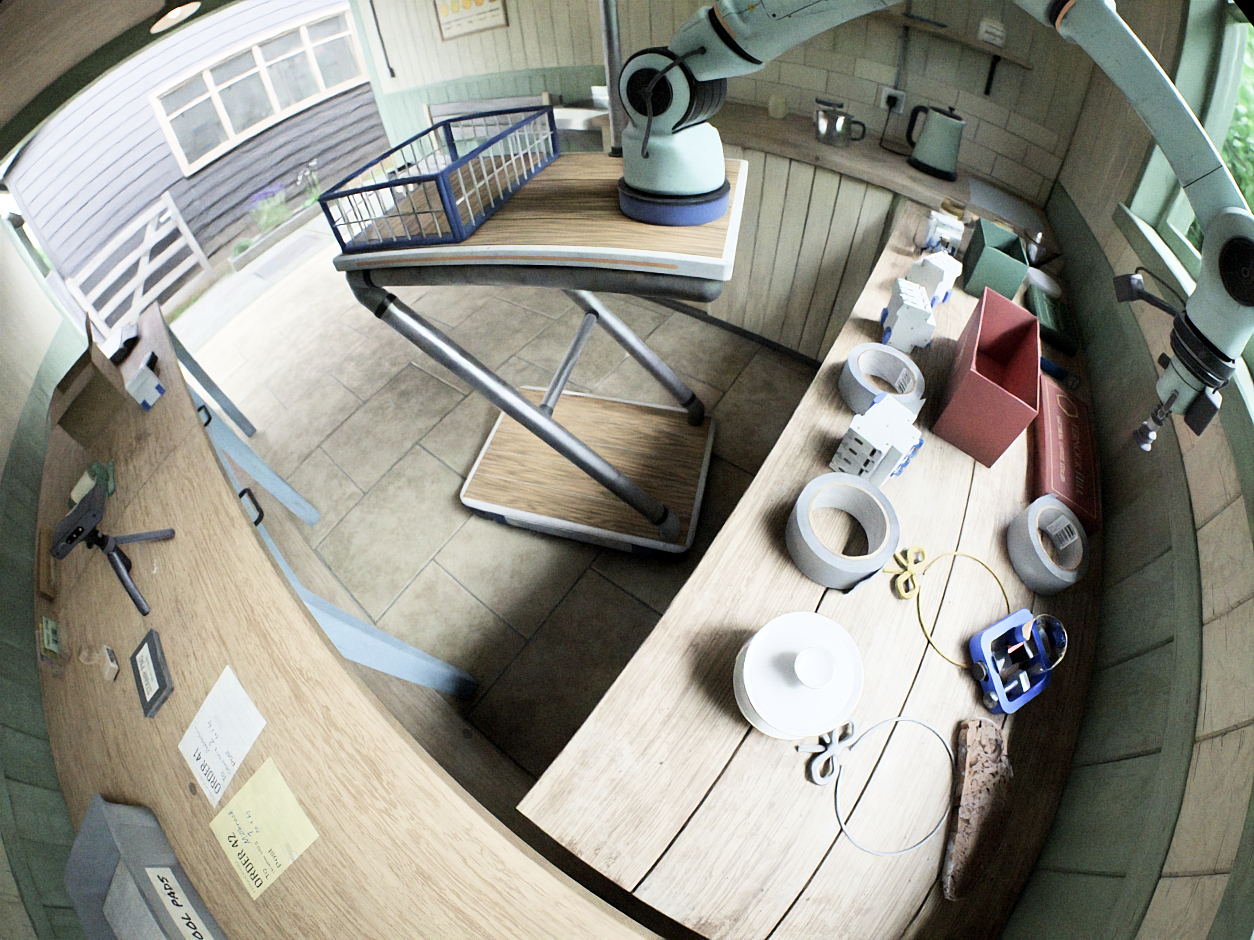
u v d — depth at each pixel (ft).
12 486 1.621
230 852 0.877
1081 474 1.340
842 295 4.441
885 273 2.306
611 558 4.462
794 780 1.040
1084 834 0.603
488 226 2.036
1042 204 3.154
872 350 1.714
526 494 4.377
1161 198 1.062
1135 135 1.079
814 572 1.319
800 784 1.032
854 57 3.362
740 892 0.881
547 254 1.848
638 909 2.173
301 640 1.342
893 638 1.224
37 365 2.743
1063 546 1.246
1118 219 1.443
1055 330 1.875
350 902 0.854
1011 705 0.973
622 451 4.575
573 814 1.040
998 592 1.246
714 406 5.453
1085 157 2.017
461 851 0.979
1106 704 0.849
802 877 0.880
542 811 1.047
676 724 1.163
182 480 1.834
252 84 11.939
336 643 2.030
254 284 9.400
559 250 1.821
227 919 0.715
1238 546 0.456
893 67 3.179
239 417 5.602
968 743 0.960
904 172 3.230
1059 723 0.947
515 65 5.916
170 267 8.694
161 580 1.494
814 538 1.281
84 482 1.709
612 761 1.118
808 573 1.348
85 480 1.714
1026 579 1.229
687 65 1.277
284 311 8.079
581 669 3.882
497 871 0.948
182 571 1.517
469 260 1.962
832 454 1.614
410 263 2.042
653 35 4.470
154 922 0.496
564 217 2.006
